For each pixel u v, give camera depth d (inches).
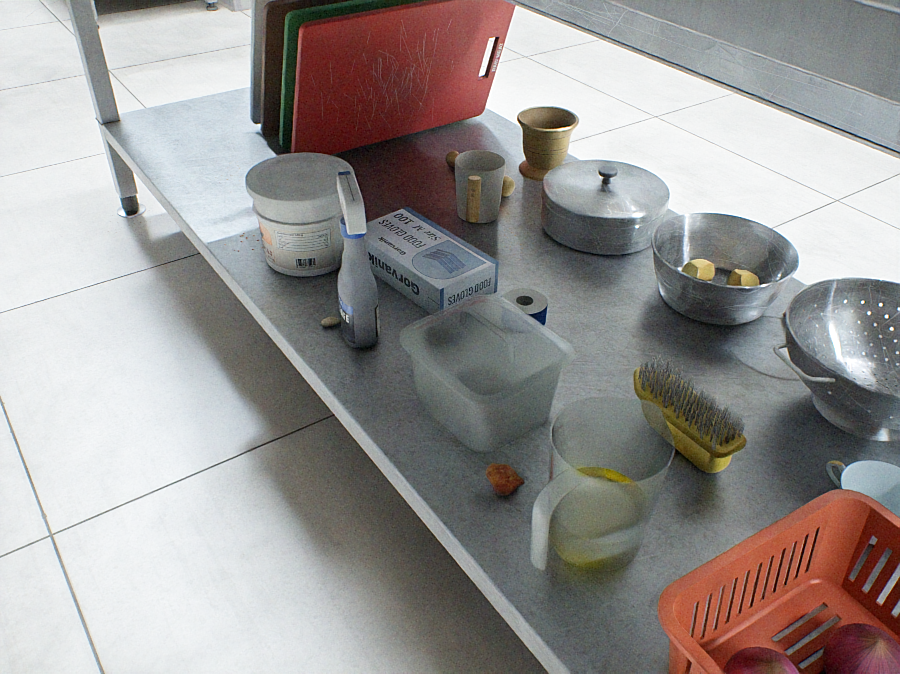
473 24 60.34
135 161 62.20
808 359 37.65
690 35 26.17
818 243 71.04
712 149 85.98
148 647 39.73
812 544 34.49
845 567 32.11
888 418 36.15
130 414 52.68
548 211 53.57
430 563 43.88
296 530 45.49
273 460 49.67
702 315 46.30
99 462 49.32
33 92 95.53
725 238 50.75
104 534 45.07
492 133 67.31
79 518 45.92
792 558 31.06
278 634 40.39
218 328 60.06
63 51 106.83
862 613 31.74
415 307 47.65
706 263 49.25
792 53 14.05
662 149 85.79
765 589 31.03
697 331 46.23
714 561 28.46
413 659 39.44
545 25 118.78
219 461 49.54
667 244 50.23
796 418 40.65
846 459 38.46
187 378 55.57
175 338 59.04
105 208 73.99
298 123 58.39
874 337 43.02
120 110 91.73
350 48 55.61
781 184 79.83
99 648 39.64
